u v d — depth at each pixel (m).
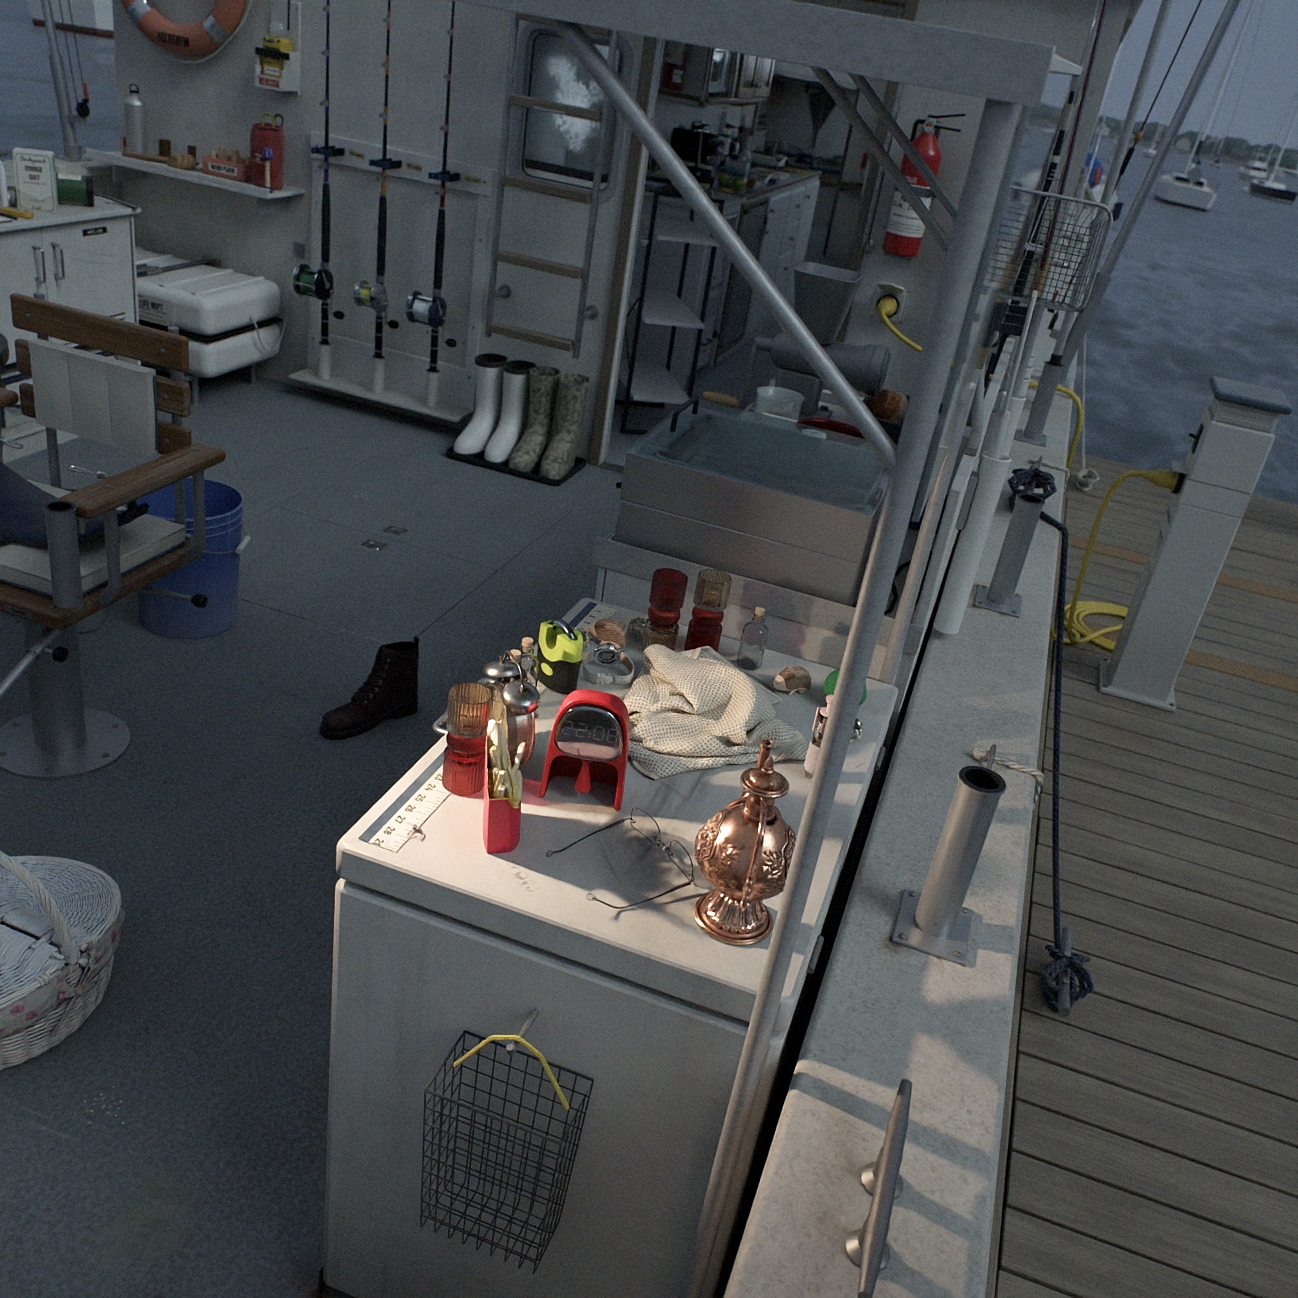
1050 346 4.824
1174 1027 2.811
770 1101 1.518
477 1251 1.625
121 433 2.641
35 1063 2.066
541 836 1.464
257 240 5.151
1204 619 5.032
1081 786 3.700
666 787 1.597
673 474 2.003
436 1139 1.555
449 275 4.948
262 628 3.471
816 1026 1.342
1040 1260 2.206
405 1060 1.510
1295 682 4.616
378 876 1.393
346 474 4.578
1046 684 4.276
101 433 2.659
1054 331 4.176
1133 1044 2.744
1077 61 3.965
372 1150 1.605
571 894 1.380
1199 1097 2.626
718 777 1.637
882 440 0.963
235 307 4.864
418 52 4.614
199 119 5.005
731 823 1.307
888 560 0.998
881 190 4.310
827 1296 1.057
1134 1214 2.329
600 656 1.846
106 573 2.515
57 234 4.103
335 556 3.951
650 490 2.028
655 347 6.223
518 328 4.815
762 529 1.995
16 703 2.968
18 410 4.221
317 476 4.517
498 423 5.042
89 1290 1.743
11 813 2.613
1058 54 3.974
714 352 6.718
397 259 4.990
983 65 0.823
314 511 4.236
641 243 6.024
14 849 2.517
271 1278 1.800
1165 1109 2.582
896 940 1.482
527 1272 1.610
